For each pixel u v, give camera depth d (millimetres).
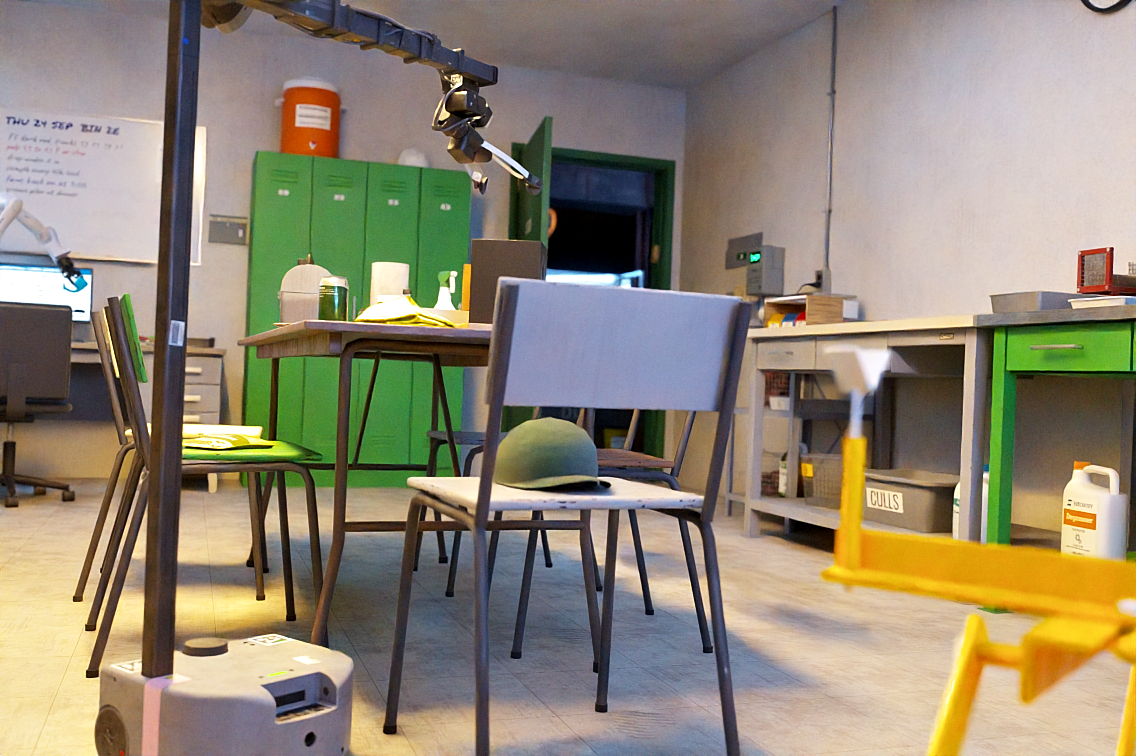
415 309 2203
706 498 1784
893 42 5078
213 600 3011
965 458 3425
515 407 6615
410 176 6175
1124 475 3637
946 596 909
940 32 4754
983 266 4439
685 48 6334
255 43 6338
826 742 2003
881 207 5119
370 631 2727
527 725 2035
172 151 1682
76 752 1791
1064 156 4042
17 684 2152
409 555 1927
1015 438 4227
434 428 3750
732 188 6557
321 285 2472
